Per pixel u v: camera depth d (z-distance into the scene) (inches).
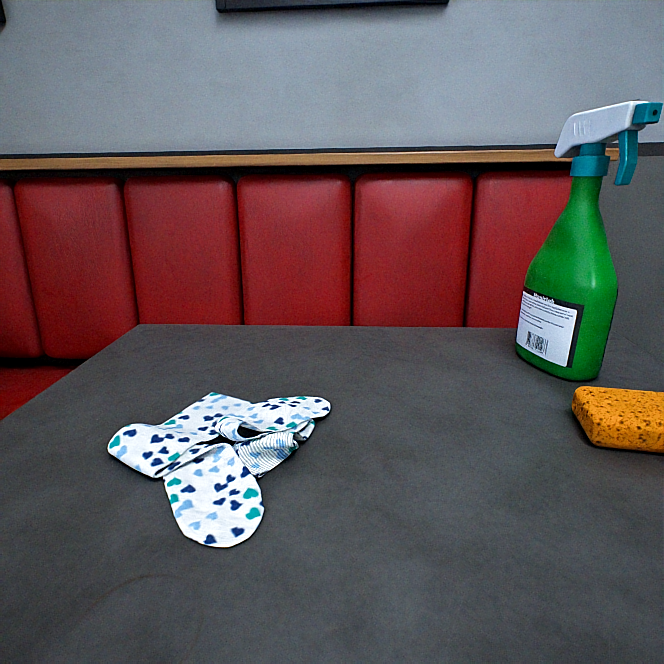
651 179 40.56
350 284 42.01
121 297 43.45
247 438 13.33
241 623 8.90
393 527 11.22
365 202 39.40
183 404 17.29
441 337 23.69
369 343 23.03
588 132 16.61
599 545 10.60
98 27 39.43
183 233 40.85
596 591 9.46
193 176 40.32
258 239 40.80
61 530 11.29
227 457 13.52
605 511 11.63
